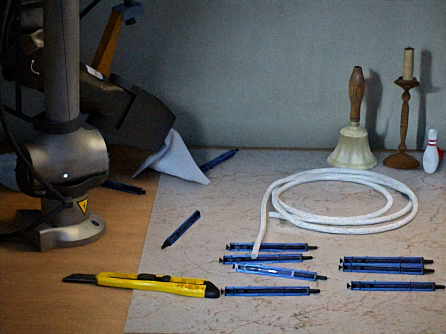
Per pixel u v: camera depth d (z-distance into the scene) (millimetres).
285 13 1655
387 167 1647
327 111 1713
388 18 1655
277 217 1454
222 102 1711
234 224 1435
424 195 1540
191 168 1556
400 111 1710
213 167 1638
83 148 1353
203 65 1689
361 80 1606
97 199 1515
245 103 1711
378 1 1646
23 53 1378
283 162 1662
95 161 1364
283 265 1319
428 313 1207
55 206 1364
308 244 1378
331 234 1408
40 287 1258
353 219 1443
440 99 1702
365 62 1682
